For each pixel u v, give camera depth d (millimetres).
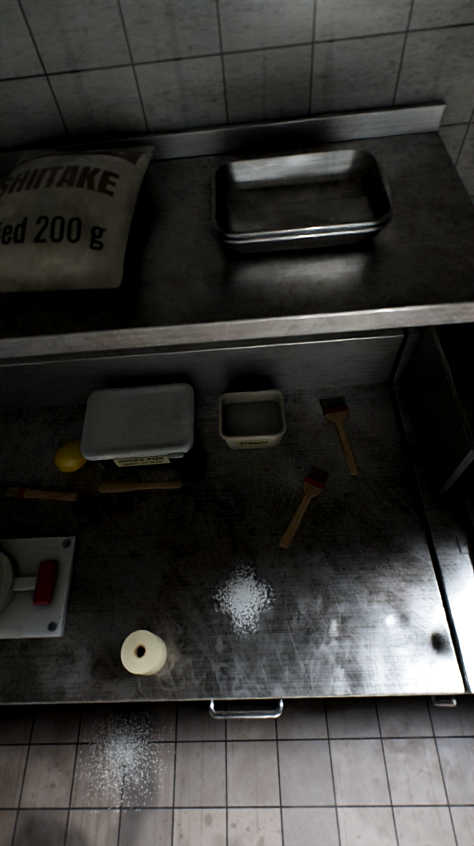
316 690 694
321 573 782
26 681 737
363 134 560
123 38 485
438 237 460
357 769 1270
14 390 969
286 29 481
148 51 495
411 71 515
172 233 503
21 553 833
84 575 818
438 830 1190
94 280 422
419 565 774
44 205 438
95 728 1378
